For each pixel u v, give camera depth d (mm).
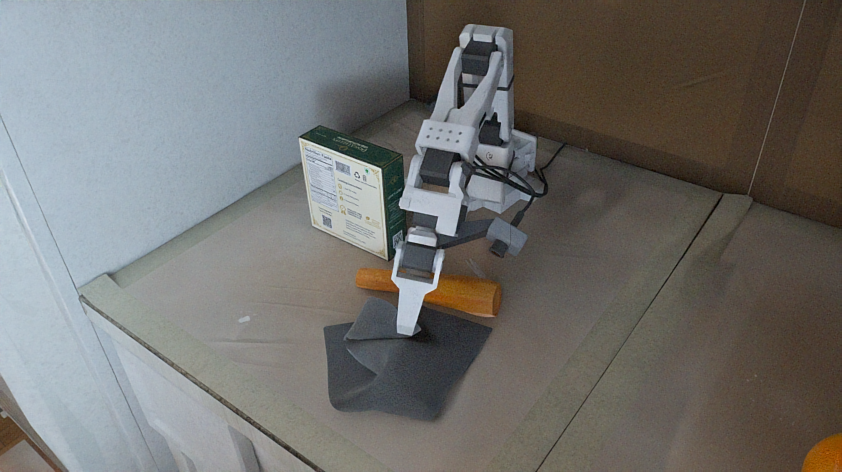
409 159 984
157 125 771
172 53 754
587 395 616
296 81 927
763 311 698
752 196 863
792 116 782
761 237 802
